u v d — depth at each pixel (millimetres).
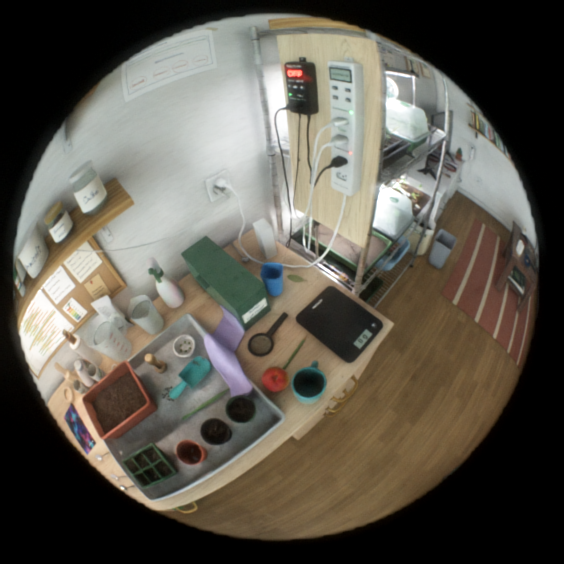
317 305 799
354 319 755
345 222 789
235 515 869
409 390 1260
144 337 801
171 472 477
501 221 2009
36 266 364
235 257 980
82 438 525
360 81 411
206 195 846
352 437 1152
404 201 1304
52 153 345
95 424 517
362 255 849
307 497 946
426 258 1831
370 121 491
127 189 626
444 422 1070
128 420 533
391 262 1488
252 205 1026
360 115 482
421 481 832
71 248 413
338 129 531
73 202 507
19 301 337
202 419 623
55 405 588
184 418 617
